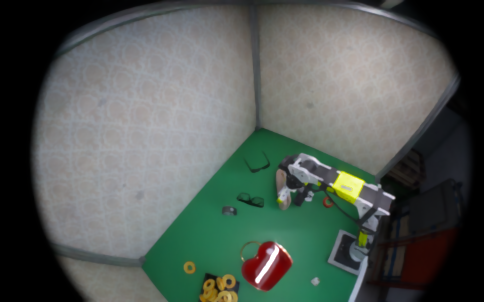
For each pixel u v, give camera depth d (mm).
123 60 257
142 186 469
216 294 438
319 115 773
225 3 378
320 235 612
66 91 164
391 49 335
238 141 982
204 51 463
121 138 344
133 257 497
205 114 627
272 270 483
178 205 697
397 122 499
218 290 478
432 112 344
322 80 621
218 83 607
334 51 488
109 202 355
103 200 333
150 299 362
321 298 422
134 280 395
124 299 264
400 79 382
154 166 494
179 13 305
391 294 603
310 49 543
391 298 573
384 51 359
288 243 608
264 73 781
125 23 207
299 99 779
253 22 551
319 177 394
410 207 843
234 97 749
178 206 700
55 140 171
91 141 262
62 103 164
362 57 433
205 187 833
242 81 742
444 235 400
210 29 427
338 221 642
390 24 276
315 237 610
